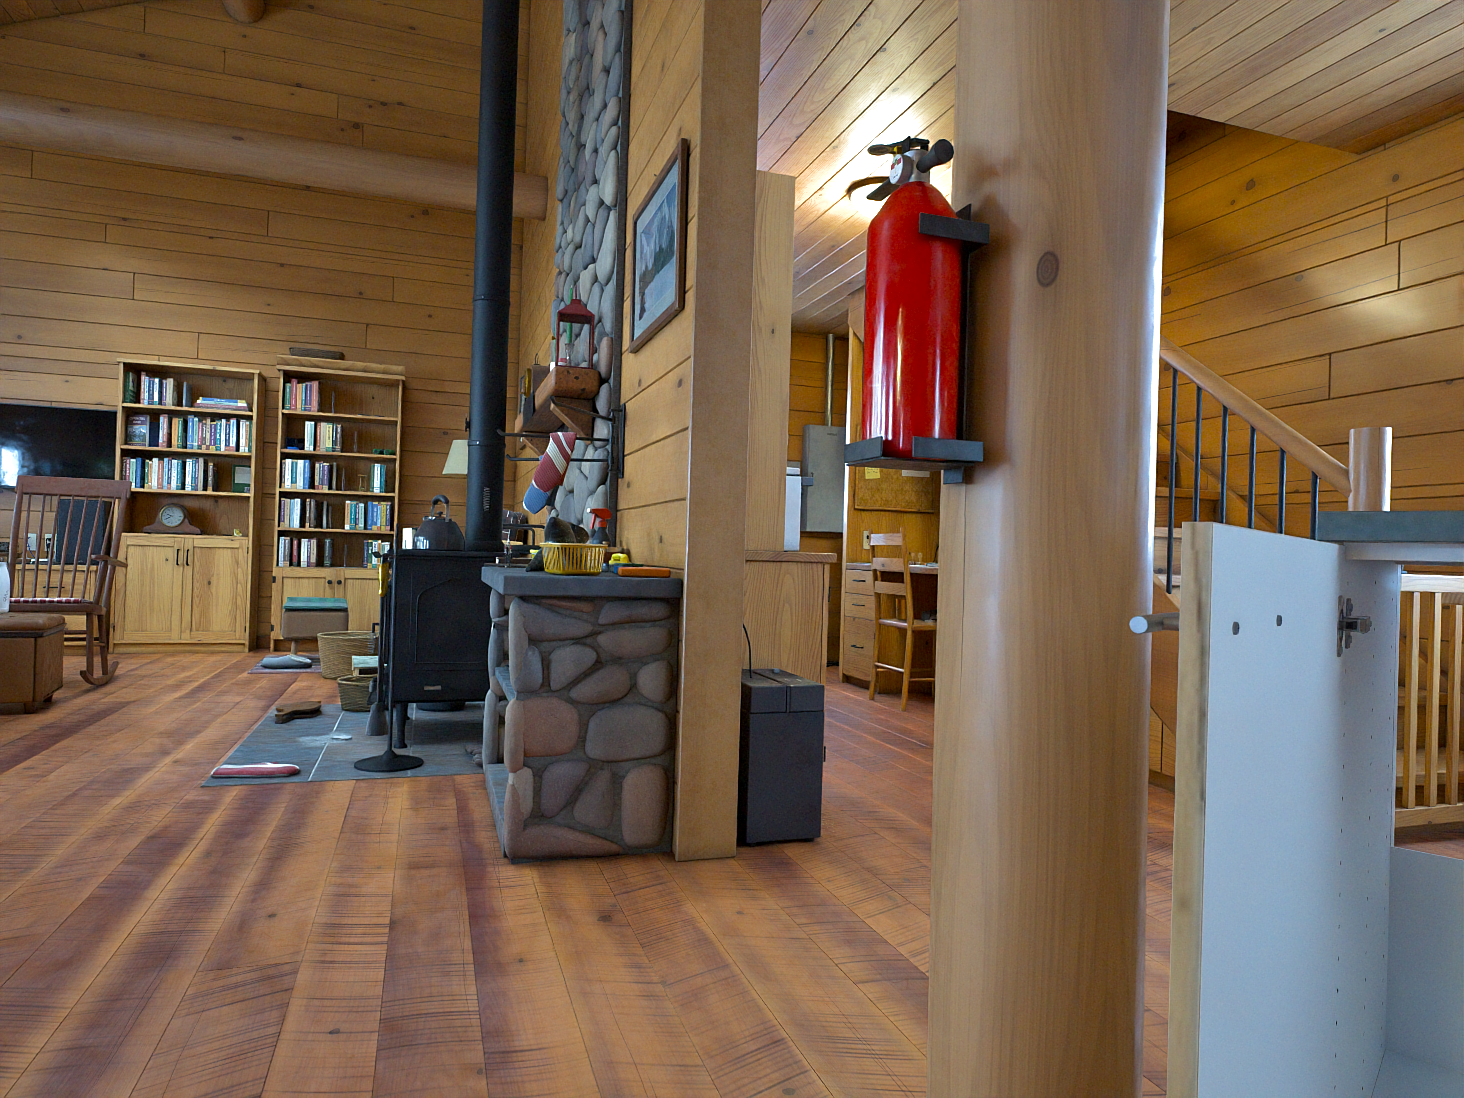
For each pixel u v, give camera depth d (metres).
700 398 2.317
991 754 1.008
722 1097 1.314
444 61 6.935
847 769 3.363
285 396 6.350
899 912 2.020
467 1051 1.413
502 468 3.841
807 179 3.966
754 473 2.844
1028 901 0.981
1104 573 0.976
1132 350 0.986
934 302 0.981
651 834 2.351
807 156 3.737
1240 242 4.088
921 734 4.076
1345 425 3.592
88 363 6.194
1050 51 0.992
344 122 6.709
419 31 6.876
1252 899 0.596
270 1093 1.290
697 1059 1.410
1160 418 4.504
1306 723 0.734
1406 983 1.241
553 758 2.284
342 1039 1.436
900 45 2.907
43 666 3.928
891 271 0.990
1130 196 0.980
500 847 2.373
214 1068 1.347
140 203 6.290
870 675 5.312
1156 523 4.009
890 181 1.037
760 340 2.849
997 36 1.029
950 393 0.994
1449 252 3.243
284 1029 1.460
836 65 3.038
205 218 6.418
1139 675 1.001
